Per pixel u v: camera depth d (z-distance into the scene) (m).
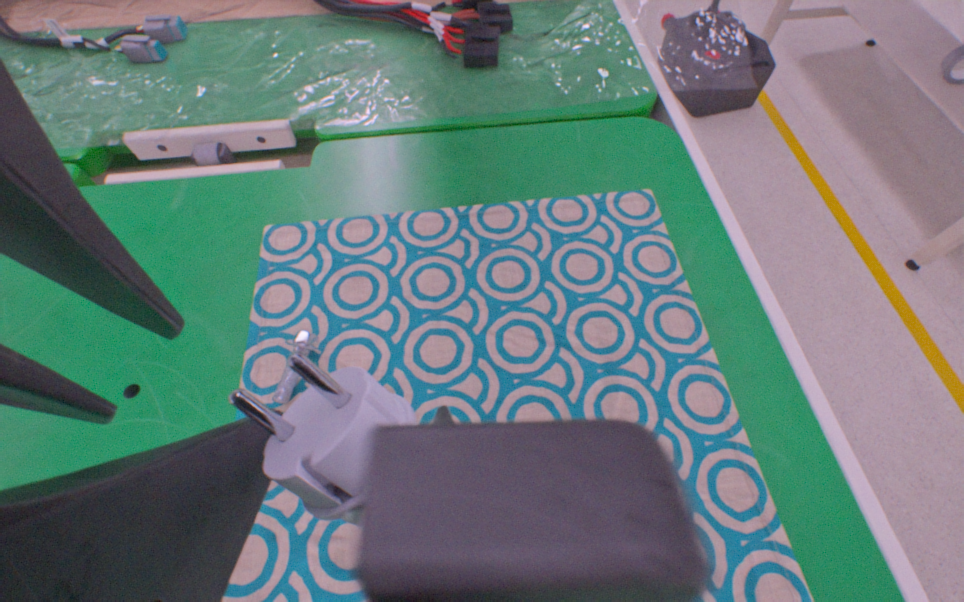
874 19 1.684
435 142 0.456
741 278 0.377
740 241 0.404
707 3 2.092
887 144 1.621
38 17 0.561
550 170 0.438
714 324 0.355
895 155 1.593
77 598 0.070
